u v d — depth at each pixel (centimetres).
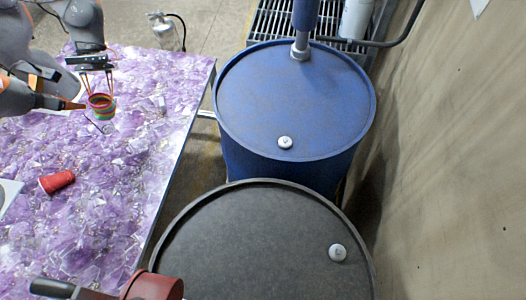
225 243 82.2
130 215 121.8
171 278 57.9
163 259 79.9
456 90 73.2
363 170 151.9
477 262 56.1
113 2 311.6
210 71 163.8
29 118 146.0
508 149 52.6
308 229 84.5
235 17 301.5
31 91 81.0
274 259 80.2
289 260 80.2
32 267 111.1
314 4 98.3
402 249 90.3
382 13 123.1
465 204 62.5
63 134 141.5
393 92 122.6
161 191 127.3
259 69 116.5
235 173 122.7
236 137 98.0
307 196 89.6
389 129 120.4
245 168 110.5
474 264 56.9
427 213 78.3
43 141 139.4
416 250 81.2
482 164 59.0
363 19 133.3
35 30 287.5
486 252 54.1
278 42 123.1
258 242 82.5
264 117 104.6
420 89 95.4
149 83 158.7
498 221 52.3
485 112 60.6
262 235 83.5
